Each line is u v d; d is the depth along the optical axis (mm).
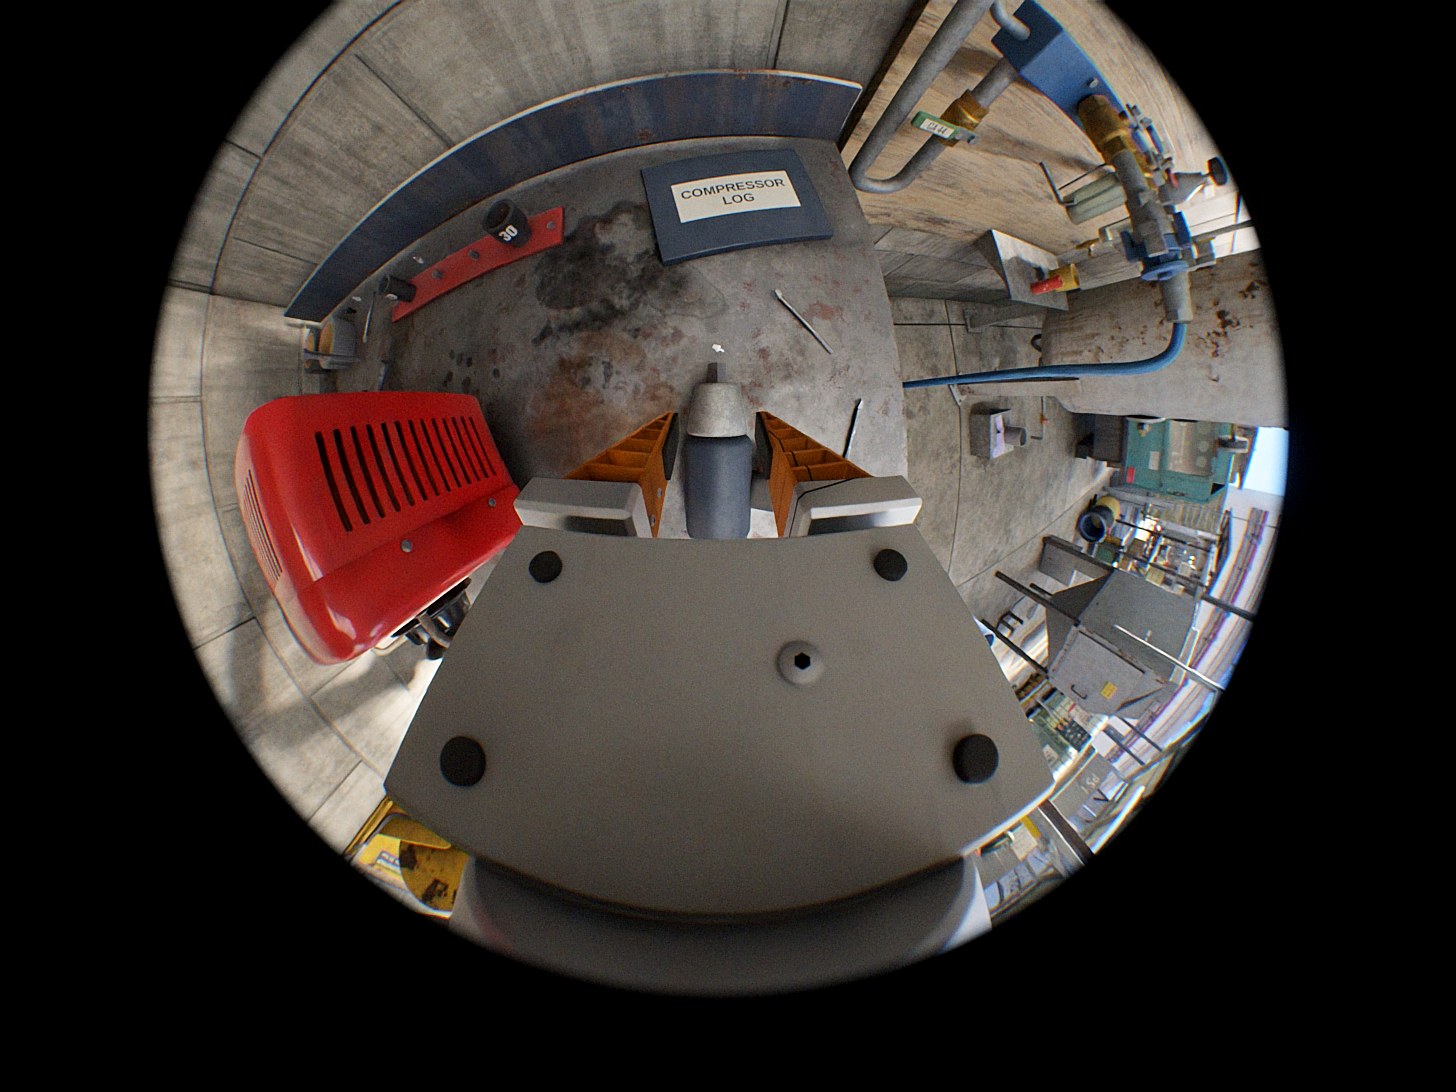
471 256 238
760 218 259
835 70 166
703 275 275
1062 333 551
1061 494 1380
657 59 152
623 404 282
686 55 152
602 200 261
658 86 169
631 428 285
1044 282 404
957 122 141
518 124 161
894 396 295
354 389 254
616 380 280
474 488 175
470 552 141
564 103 159
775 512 86
